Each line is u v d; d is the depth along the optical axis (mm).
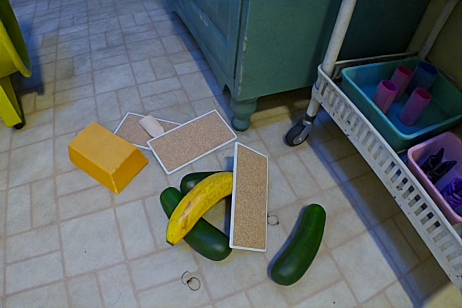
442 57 524
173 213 404
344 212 500
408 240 468
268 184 528
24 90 648
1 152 526
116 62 730
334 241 464
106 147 495
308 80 540
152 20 885
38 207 460
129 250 433
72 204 472
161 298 392
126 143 502
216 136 580
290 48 461
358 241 466
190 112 628
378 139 373
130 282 402
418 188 322
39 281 383
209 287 408
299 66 502
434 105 501
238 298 400
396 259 446
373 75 494
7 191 472
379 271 432
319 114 655
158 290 399
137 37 814
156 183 513
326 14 431
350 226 483
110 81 680
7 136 553
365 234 474
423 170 364
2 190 472
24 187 481
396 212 504
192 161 544
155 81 687
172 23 876
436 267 436
